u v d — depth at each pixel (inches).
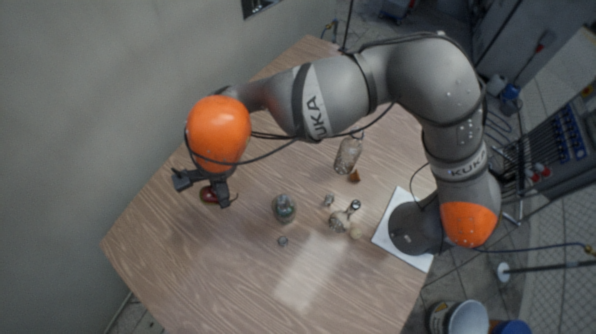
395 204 33.94
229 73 47.64
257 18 44.56
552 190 40.96
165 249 30.23
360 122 42.47
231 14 37.54
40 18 11.98
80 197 25.92
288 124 12.95
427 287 51.81
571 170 34.11
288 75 12.40
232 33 41.05
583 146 31.36
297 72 12.17
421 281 28.40
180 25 29.57
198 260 29.81
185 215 33.08
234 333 25.00
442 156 13.76
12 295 16.33
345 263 30.18
